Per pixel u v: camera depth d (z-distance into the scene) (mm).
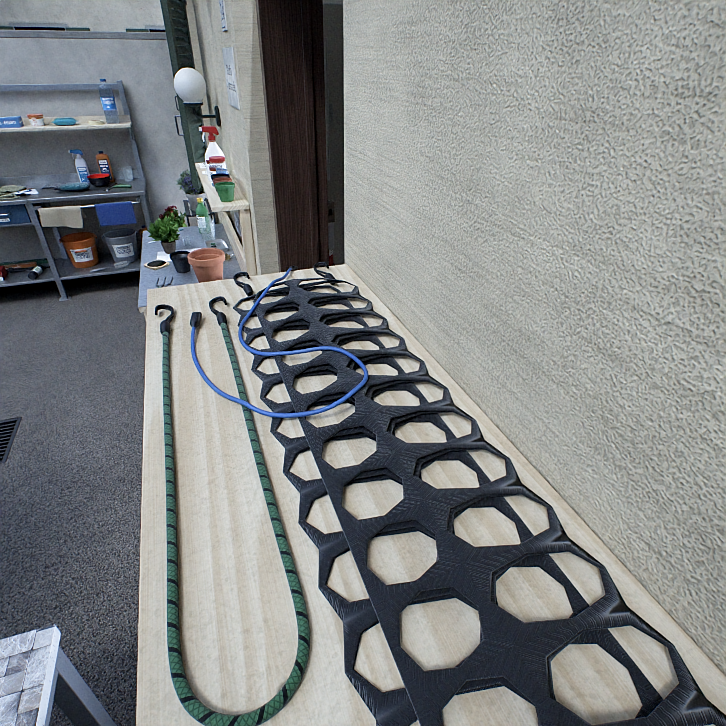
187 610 319
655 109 267
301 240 1969
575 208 335
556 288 368
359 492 407
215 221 3986
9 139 3736
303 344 594
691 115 249
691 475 288
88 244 4025
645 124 274
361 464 412
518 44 358
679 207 264
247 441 459
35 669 842
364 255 767
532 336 406
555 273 366
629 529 342
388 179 625
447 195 494
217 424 480
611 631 309
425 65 487
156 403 508
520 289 410
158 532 371
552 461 411
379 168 646
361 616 312
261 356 581
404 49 522
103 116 3817
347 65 686
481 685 273
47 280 3903
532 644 282
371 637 305
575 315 354
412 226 584
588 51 301
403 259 627
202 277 2180
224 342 617
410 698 270
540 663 273
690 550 298
